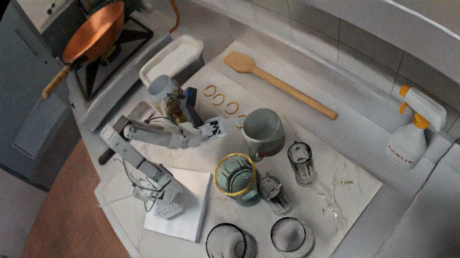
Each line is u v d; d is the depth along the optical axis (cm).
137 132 30.3
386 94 55.7
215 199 52.3
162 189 40.7
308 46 59.0
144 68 65.9
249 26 61.9
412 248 52.4
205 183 51.6
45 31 42.7
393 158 60.1
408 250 52.2
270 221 51.9
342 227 52.8
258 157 53.3
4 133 60.3
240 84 67.1
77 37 54.9
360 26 13.8
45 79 84.8
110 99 66.5
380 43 45.4
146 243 46.8
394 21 12.2
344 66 57.6
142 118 70.4
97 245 118.6
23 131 80.0
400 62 46.4
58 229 114.5
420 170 62.1
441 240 53.4
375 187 56.4
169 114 46.5
